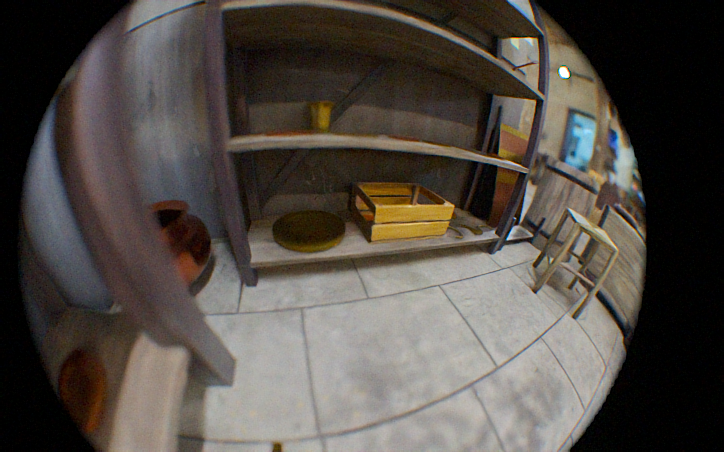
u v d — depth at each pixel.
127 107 0.477
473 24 0.486
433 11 0.474
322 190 0.913
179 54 0.441
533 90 0.419
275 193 0.875
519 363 0.419
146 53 0.376
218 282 0.702
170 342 0.257
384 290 0.711
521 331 0.516
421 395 0.399
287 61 0.573
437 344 0.521
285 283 0.723
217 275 0.733
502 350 0.472
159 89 0.495
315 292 0.694
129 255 0.164
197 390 0.373
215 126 0.388
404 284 0.738
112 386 0.167
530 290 0.682
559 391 0.284
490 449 0.239
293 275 0.761
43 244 0.196
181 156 0.679
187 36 0.405
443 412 0.354
